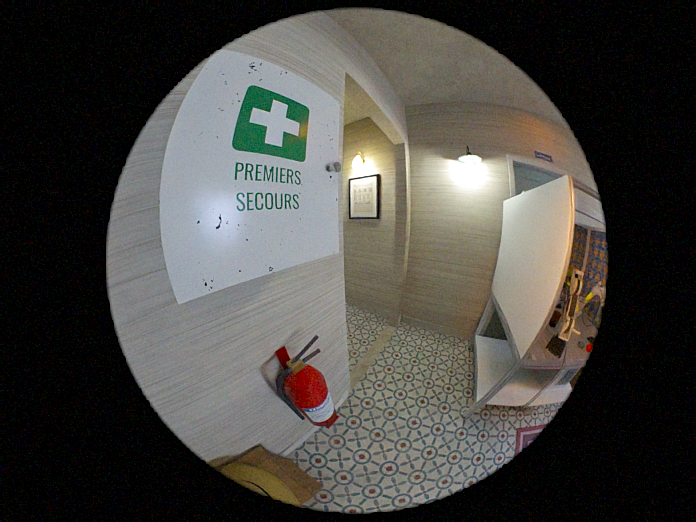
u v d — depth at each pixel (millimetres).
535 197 345
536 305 321
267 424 292
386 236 1697
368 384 982
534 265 388
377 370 1126
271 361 354
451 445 322
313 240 286
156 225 95
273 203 200
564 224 164
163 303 114
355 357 1289
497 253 1025
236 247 162
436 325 1545
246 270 179
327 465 300
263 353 331
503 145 682
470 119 772
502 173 802
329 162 279
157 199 85
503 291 726
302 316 459
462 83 469
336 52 240
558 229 204
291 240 242
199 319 186
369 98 571
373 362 1222
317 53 191
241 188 150
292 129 184
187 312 163
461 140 931
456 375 911
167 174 55
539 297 310
